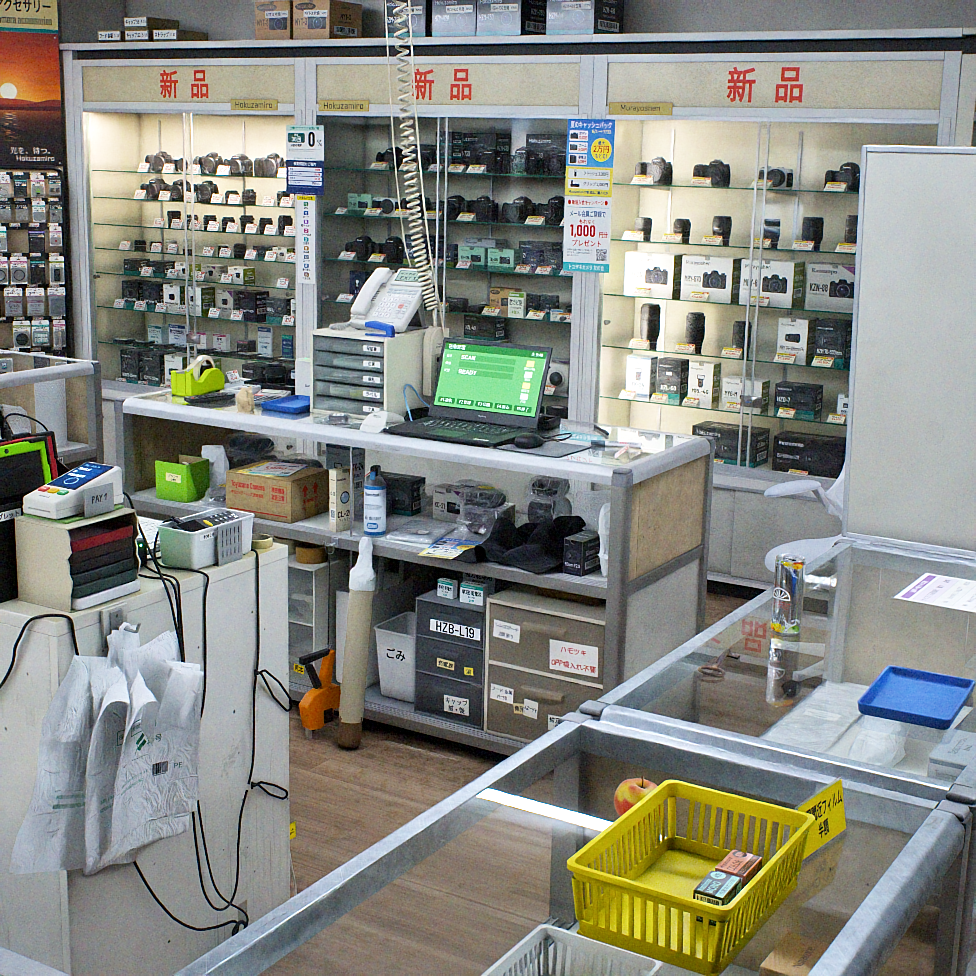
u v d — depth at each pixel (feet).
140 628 9.208
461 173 20.930
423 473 22.064
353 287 22.714
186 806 9.374
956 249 9.964
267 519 15.279
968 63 17.044
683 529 14.293
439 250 22.468
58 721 8.590
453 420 14.852
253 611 10.131
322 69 21.638
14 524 8.950
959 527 10.434
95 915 9.210
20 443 9.160
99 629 8.908
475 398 14.824
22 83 23.970
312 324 22.508
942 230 9.979
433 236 22.332
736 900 5.054
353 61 21.309
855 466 10.714
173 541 9.681
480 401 14.793
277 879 10.780
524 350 14.659
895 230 10.140
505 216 21.286
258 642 10.190
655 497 13.628
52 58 24.065
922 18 18.664
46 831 8.649
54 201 24.165
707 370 19.970
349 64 21.384
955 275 10.010
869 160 10.111
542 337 22.132
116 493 9.134
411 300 15.238
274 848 10.699
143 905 9.578
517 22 20.046
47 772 8.574
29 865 8.583
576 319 20.198
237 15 24.085
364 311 15.235
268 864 10.663
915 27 18.727
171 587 9.401
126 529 9.086
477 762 14.356
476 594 14.339
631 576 13.417
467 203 21.362
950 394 10.230
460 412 14.879
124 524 9.156
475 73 20.363
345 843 12.645
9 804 9.110
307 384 16.034
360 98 21.391
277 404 15.726
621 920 5.237
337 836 12.768
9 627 8.818
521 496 21.198
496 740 14.170
